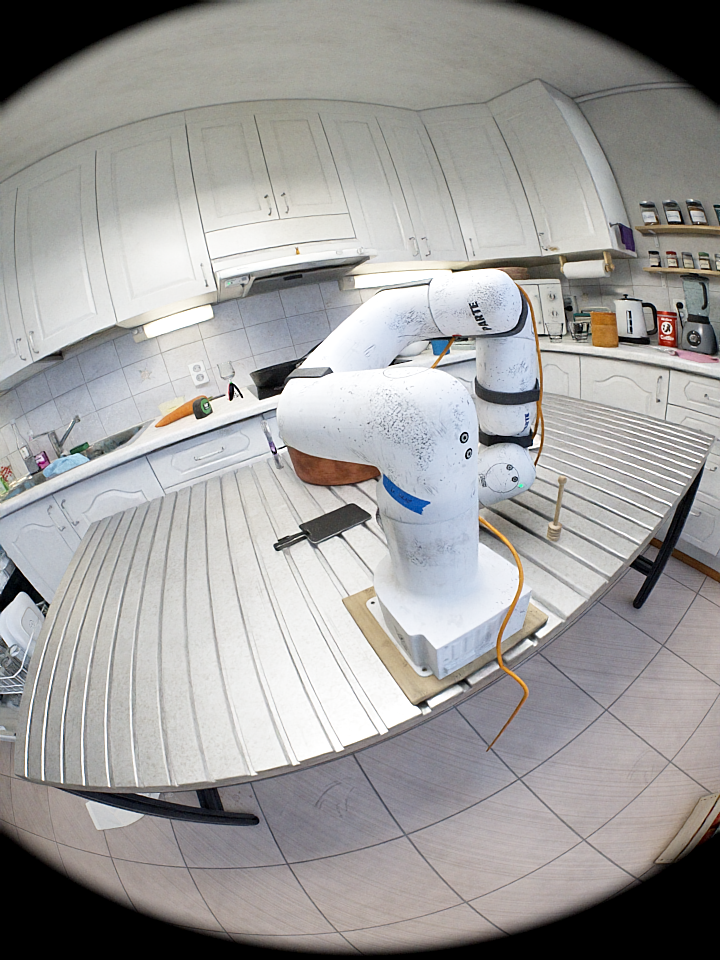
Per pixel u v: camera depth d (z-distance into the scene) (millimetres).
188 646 359
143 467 908
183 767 181
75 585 490
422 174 1068
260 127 720
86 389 1175
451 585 258
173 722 235
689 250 665
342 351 297
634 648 704
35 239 573
